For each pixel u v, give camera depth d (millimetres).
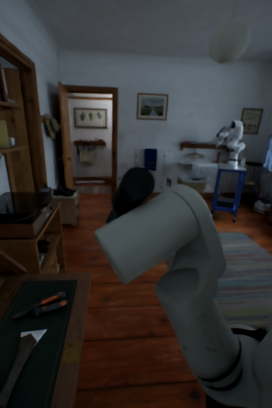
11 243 1222
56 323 727
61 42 3074
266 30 2567
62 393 542
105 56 3401
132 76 3539
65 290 875
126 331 1513
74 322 734
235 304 1774
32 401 526
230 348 244
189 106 3783
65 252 2441
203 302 227
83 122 4958
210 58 3505
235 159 3195
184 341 247
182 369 1288
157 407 1115
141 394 1163
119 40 2930
